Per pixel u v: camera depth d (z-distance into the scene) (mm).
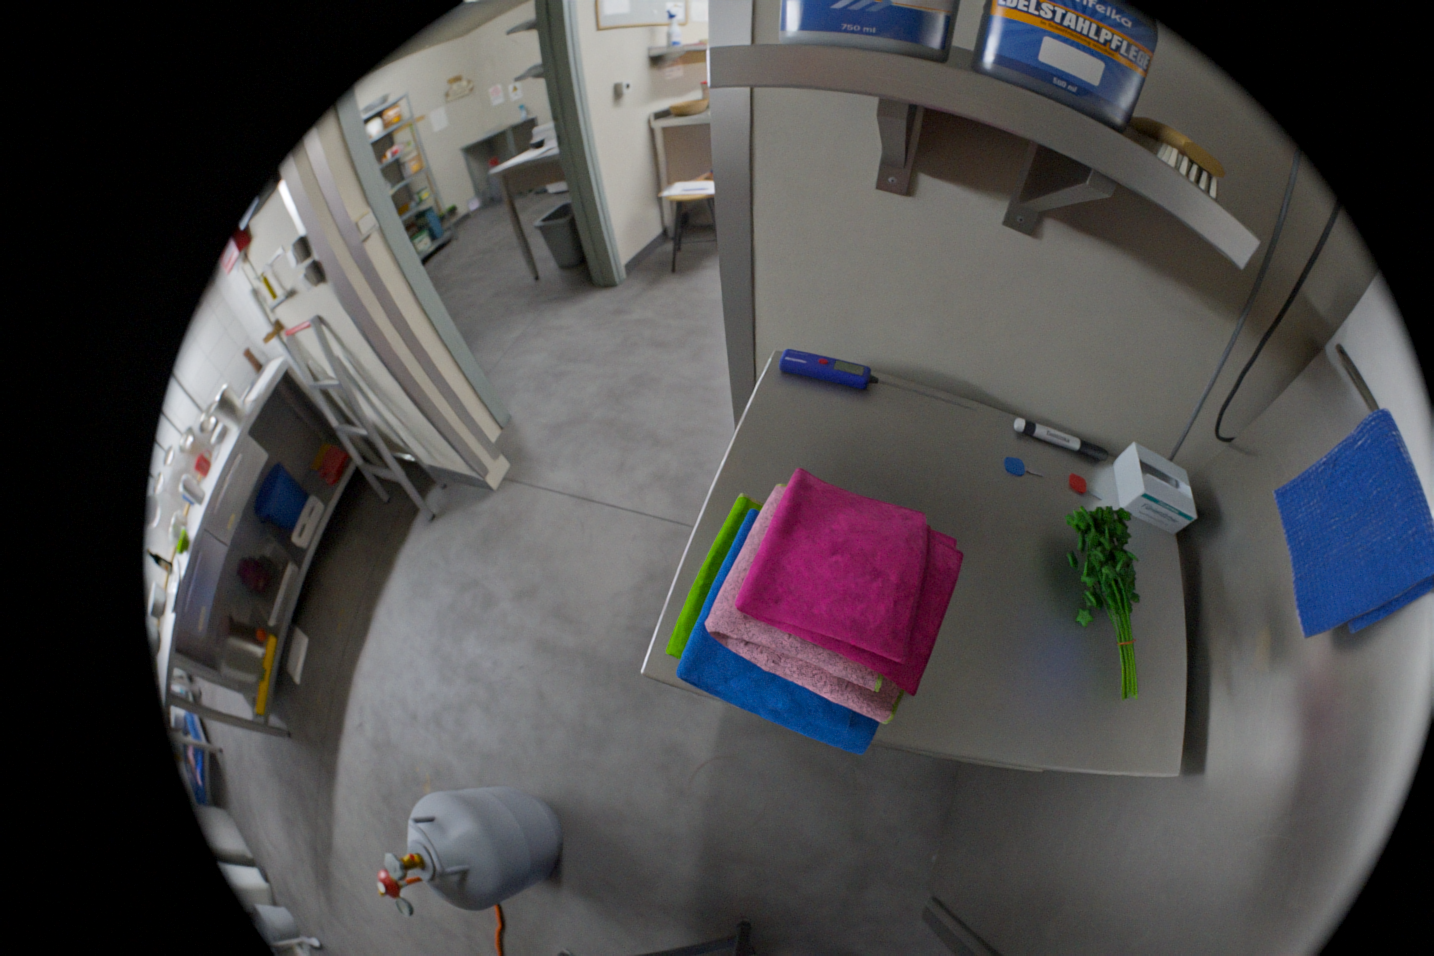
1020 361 451
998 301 388
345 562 1201
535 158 1142
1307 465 208
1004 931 493
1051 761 318
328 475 1116
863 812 1040
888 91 117
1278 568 251
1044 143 116
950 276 381
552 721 1080
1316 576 166
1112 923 298
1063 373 440
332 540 1234
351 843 751
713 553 366
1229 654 307
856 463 424
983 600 375
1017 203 271
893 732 328
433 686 1070
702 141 1838
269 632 833
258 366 596
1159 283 271
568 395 1547
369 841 783
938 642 358
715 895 924
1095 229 259
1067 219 265
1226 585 335
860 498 399
